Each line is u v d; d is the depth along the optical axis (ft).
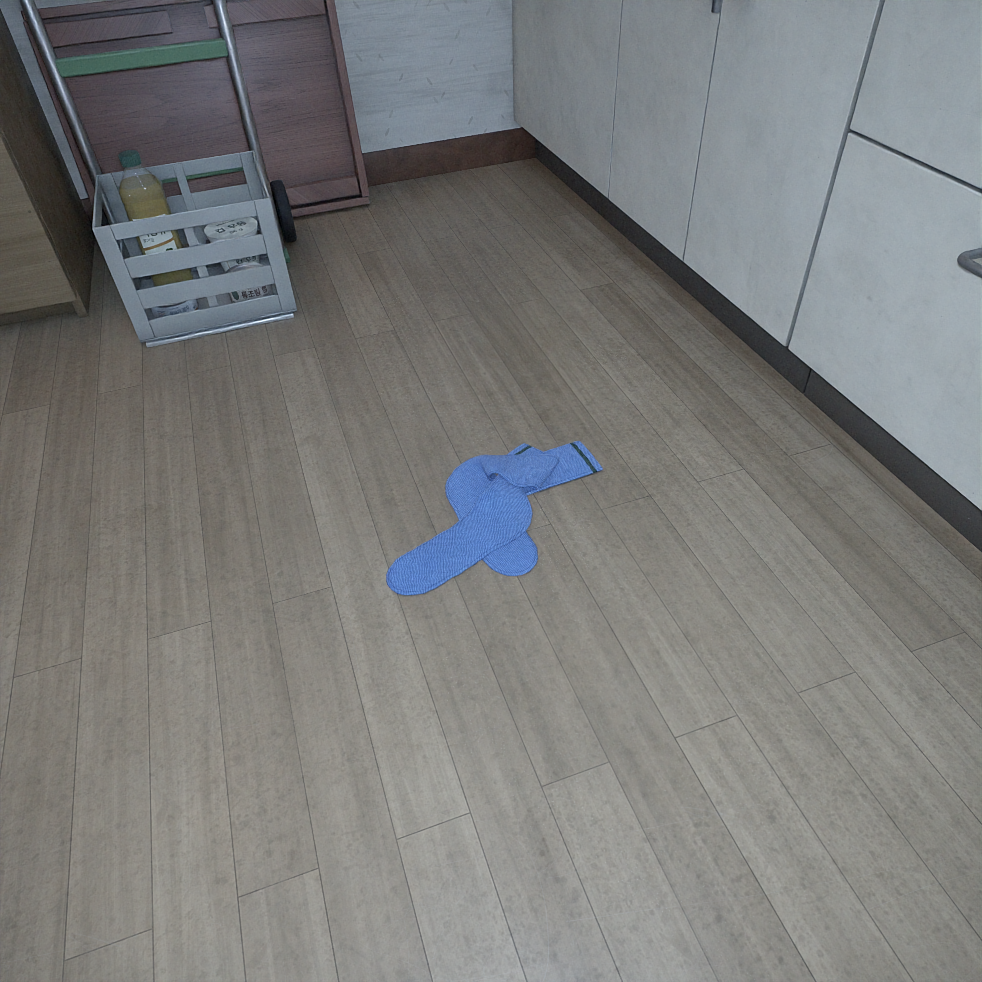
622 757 2.511
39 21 4.051
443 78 5.859
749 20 3.295
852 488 3.393
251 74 5.278
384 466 3.635
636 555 3.156
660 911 2.167
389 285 4.950
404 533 3.304
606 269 4.987
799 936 2.106
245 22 5.029
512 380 4.111
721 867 2.247
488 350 4.337
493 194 5.966
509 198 5.896
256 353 4.416
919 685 2.660
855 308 3.138
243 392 4.133
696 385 4.008
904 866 2.228
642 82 4.235
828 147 3.051
